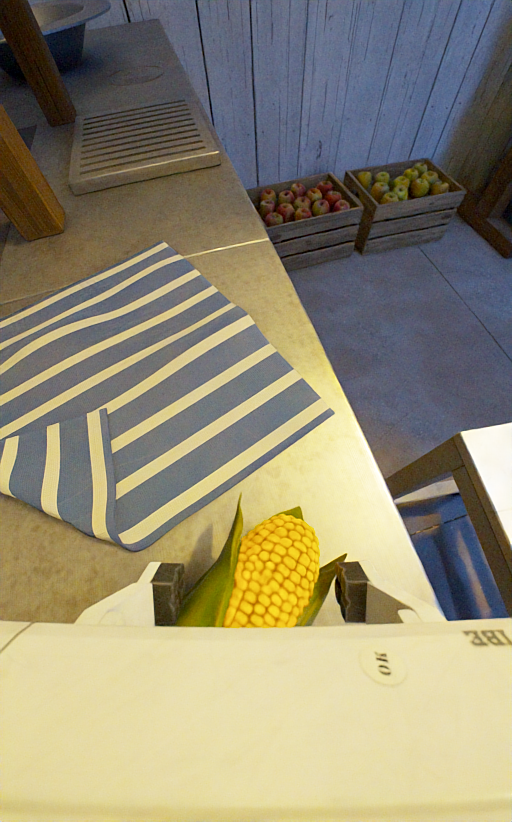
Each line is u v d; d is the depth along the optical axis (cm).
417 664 6.6
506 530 26.5
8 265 29.5
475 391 104.0
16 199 27.5
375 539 16.6
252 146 117.4
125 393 21.6
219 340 22.5
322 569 14.1
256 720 5.5
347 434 19.6
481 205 138.8
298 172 130.7
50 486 18.1
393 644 7.1
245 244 29.0
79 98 51.4
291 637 7.5
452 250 138.7
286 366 22.0
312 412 20.2
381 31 95.7
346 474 18.4
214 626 10.3
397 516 17.1
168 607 11.2
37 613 15.6
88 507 17.7
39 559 16.9
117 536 16.4
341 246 131.8
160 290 26.2
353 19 91.4
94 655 6.9
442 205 124.5
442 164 143.5
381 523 17.0
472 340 114.2
